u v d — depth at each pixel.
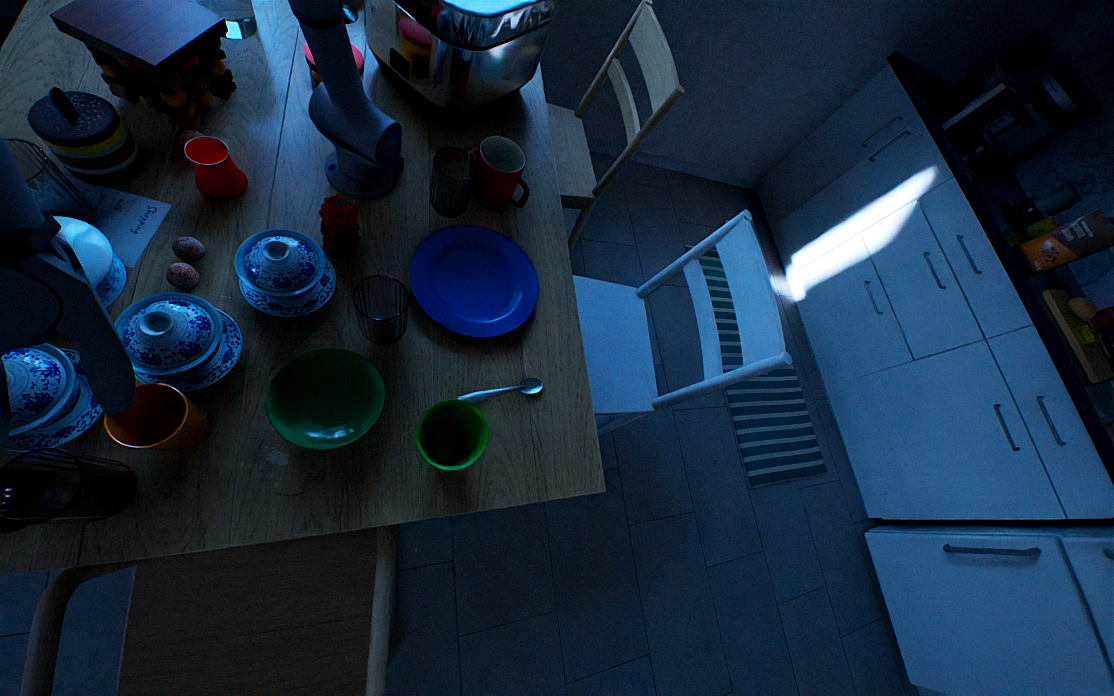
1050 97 1.385
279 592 0.580
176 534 0.416
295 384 0.498
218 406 0.471
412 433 0.549
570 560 1.284
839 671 1.530
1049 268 1.343
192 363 0.422
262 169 0.591
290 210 0.587
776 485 1.730
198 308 0.438
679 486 1.538
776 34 1.564
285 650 0.560
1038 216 1.547
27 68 0.504
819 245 2.055
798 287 2.220
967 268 1.504
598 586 1.289
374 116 0.536
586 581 1.280
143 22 0.470
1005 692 1.296
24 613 0.782
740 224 0.884
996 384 1.426
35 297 0.210
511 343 0.655
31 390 0.351
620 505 1.417
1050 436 1.295
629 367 1.087
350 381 0.532
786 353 0.765
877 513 1.838
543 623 1.188
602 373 1.047
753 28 1.531
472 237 0.675
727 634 1.404
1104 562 1.110
